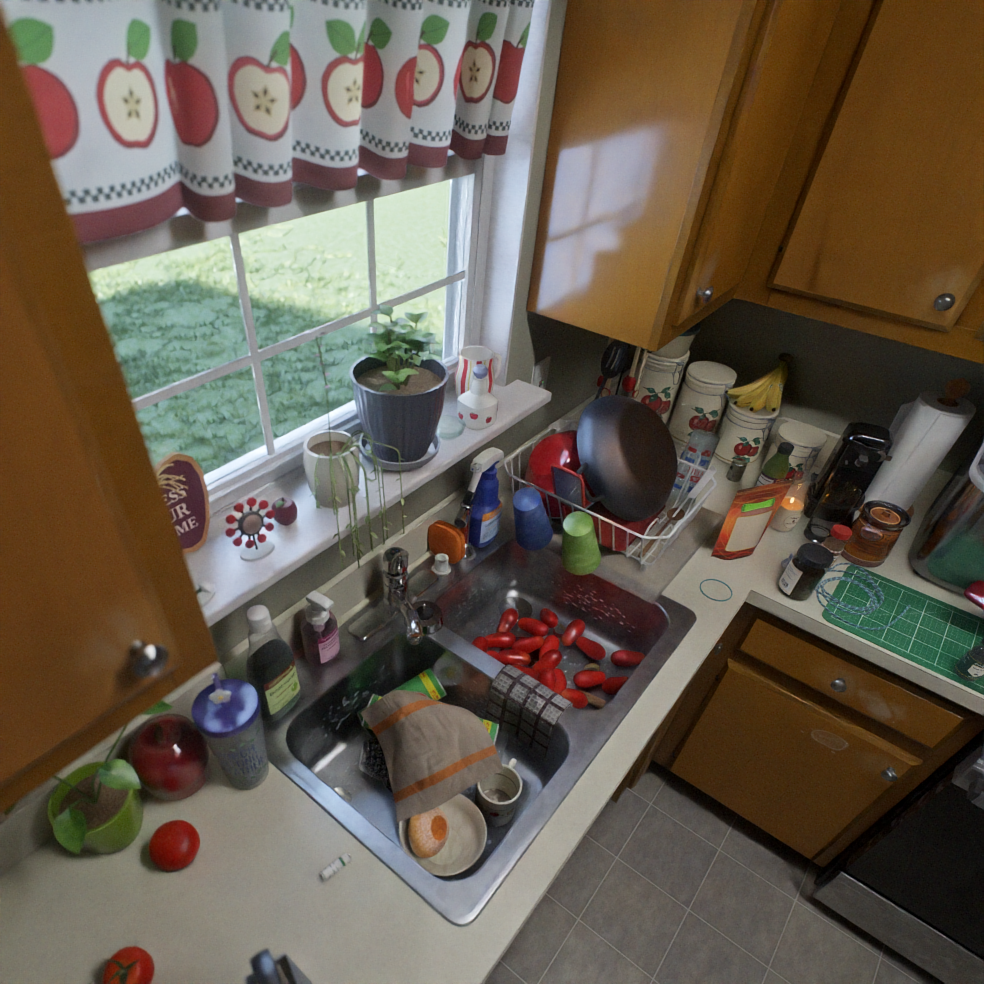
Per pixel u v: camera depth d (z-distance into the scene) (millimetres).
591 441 1356
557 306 1305
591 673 1406
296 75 781
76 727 522
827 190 1227
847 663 1391
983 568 1362
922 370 1544
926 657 1297
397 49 813
